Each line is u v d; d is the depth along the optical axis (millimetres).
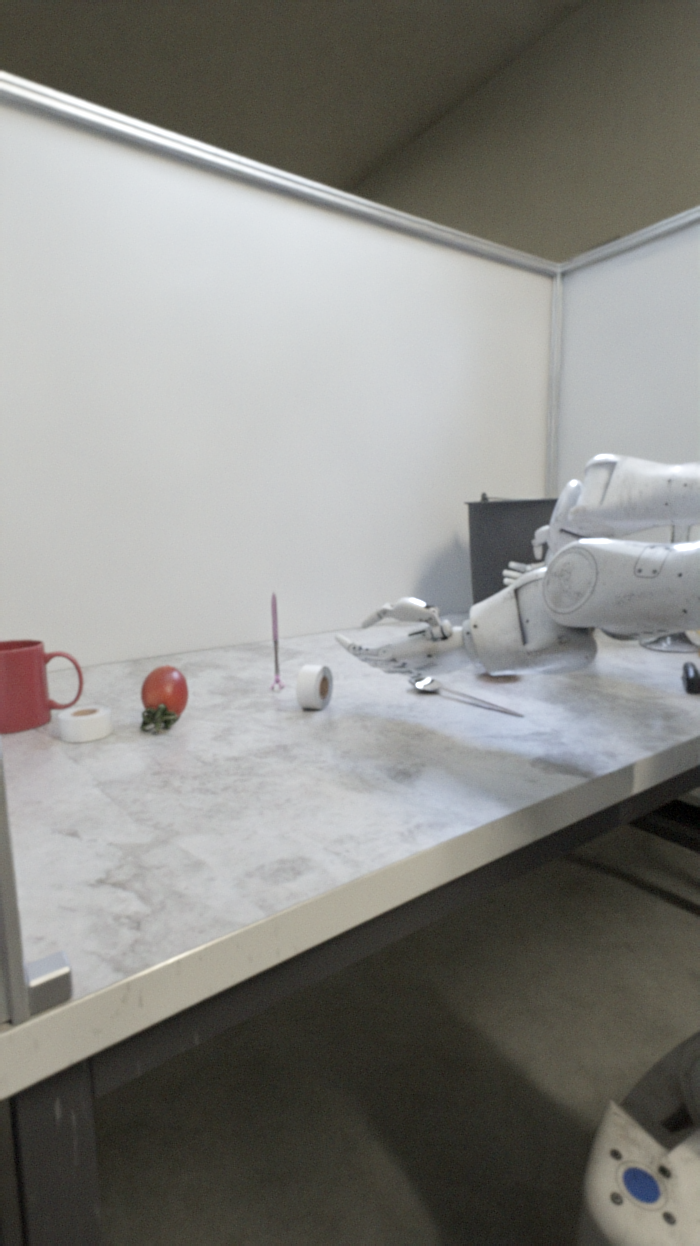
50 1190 341
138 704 847
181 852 465
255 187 1151
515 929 1493
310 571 1315
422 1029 1212
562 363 1653
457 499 1532
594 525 904
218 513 1183
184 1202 926
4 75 907
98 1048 336
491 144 2976
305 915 404
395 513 1427
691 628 531
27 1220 336
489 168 2999
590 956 1400
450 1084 1097
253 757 647
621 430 1543
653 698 821
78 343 1014
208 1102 1076
